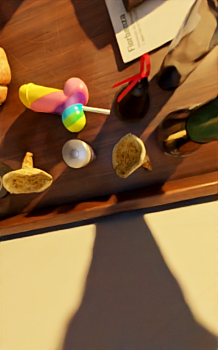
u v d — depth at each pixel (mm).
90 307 68
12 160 196
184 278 70
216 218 113
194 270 73
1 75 156
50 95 143
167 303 61
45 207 206
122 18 147
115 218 162
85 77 165
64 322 64
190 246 90
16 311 76
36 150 190
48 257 119
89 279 85
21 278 102
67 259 110
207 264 75
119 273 84
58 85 170
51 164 191
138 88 118
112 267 90
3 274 112
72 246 126
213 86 153
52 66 166
